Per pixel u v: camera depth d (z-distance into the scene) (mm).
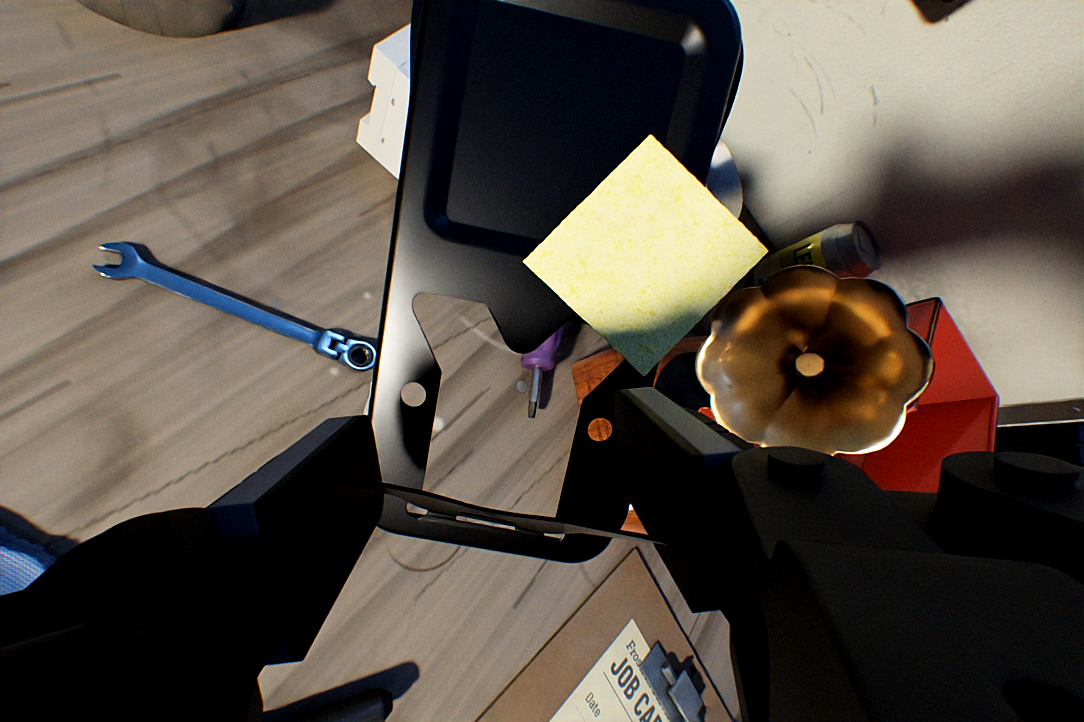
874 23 389
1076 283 412
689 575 55
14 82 225
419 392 293
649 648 333
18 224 214
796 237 543
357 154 310
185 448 226
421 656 259
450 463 293
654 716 323
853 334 215
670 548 61
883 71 404
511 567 298
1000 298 455
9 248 210
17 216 214
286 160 284
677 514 57
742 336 239
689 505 53
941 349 503
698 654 360
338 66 318
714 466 51
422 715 252
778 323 235
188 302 241
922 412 547
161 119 254
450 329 315
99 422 212
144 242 237
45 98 230
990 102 375
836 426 210
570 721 290
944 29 366
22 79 227
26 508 194
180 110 260
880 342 198
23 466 197
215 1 263
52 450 202
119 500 210
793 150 487
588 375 339
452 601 274
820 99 445
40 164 223
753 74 467
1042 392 483
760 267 500
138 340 226
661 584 357
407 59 250
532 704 281
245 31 290
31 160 221
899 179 445
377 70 253
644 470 71
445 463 291
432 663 261
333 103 309
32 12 235
